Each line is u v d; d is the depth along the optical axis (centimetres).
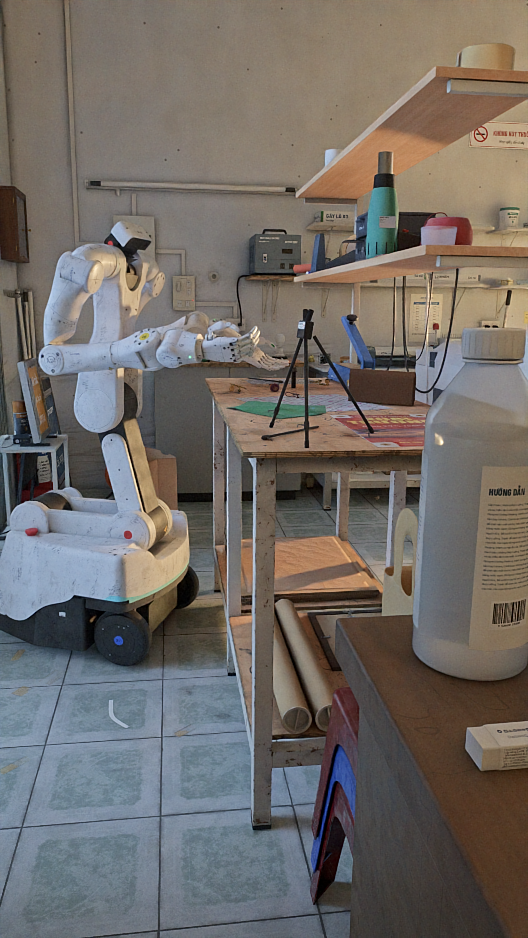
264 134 409.7
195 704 202.3
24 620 227.0
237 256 422.4
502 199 435.9
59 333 202.0
